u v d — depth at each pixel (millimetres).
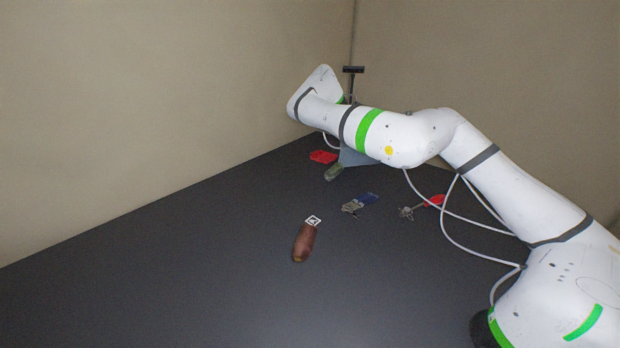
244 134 1207
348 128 530
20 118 613
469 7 1121
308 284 576
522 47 1056
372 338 469
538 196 438
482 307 522
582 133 1043
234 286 573
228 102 1065
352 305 529
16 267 627
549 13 958
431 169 1092
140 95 797
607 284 318
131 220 791
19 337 476
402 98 1551
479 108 1273
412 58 1399
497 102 1206
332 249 673
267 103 1246
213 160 1122
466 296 545
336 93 774
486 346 445
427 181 998
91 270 617
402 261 634
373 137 475
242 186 974
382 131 459
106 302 539
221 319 504
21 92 598
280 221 781
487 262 629
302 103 685
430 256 648
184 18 809
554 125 1095
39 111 634
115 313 517
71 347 460
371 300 539
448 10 1182
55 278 596
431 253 657
